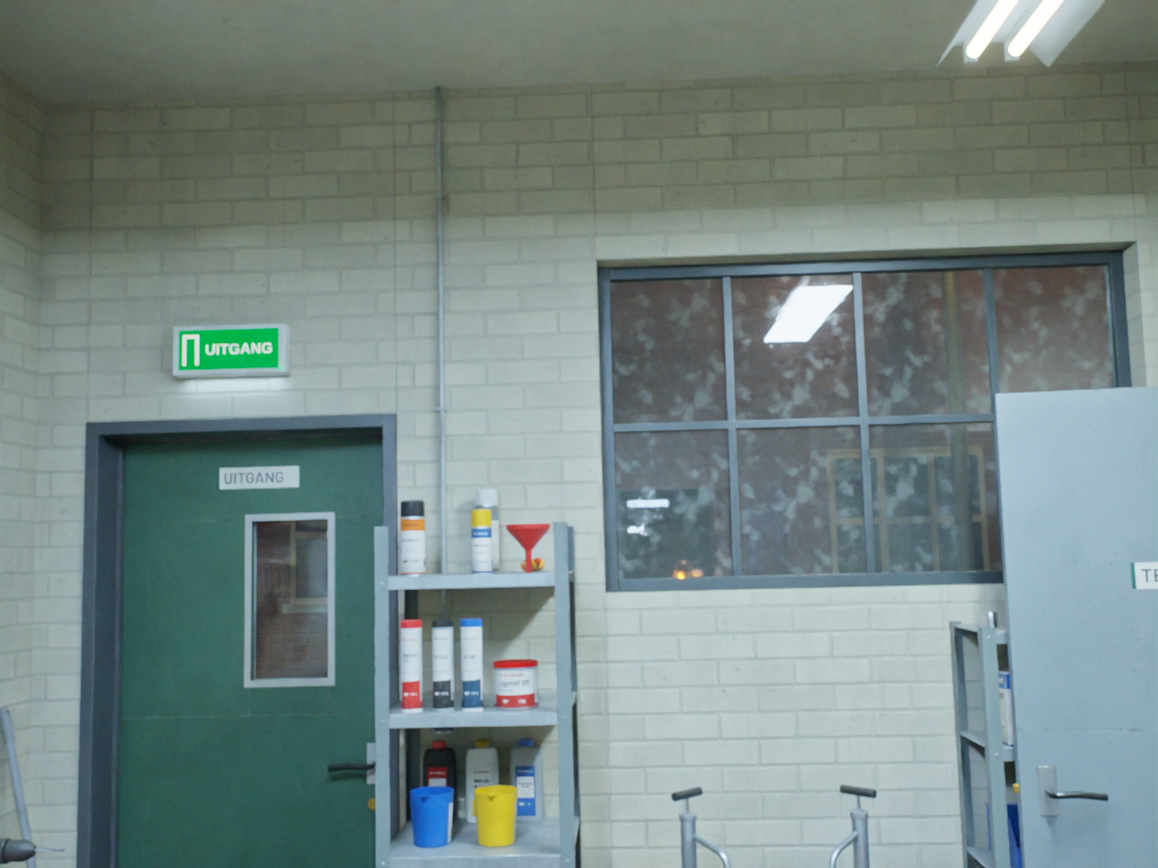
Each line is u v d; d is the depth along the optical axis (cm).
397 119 346.8
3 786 318.1
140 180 348.0
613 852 322.9
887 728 323.4
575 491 333.5
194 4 291.3
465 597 331.7
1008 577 289.7
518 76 339.1
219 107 349.4
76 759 331.4
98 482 339.0
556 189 342.7
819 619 327.1
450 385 338.1
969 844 319.0
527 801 317.9
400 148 345.9
